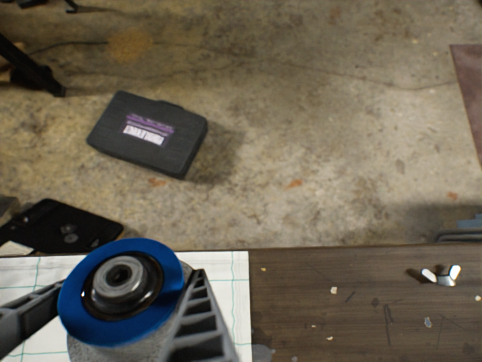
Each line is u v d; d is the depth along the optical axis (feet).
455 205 3.536
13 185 3.462
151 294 0.287
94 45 4.073
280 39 4.192
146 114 3.371
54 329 0.715
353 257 0.788
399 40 4.241
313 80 4.003
